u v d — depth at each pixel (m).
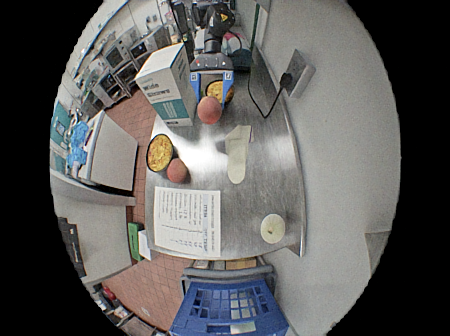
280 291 0.281
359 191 0.080
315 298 0.091
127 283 0.688
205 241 0.314
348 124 0.108
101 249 0.368
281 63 0.320
